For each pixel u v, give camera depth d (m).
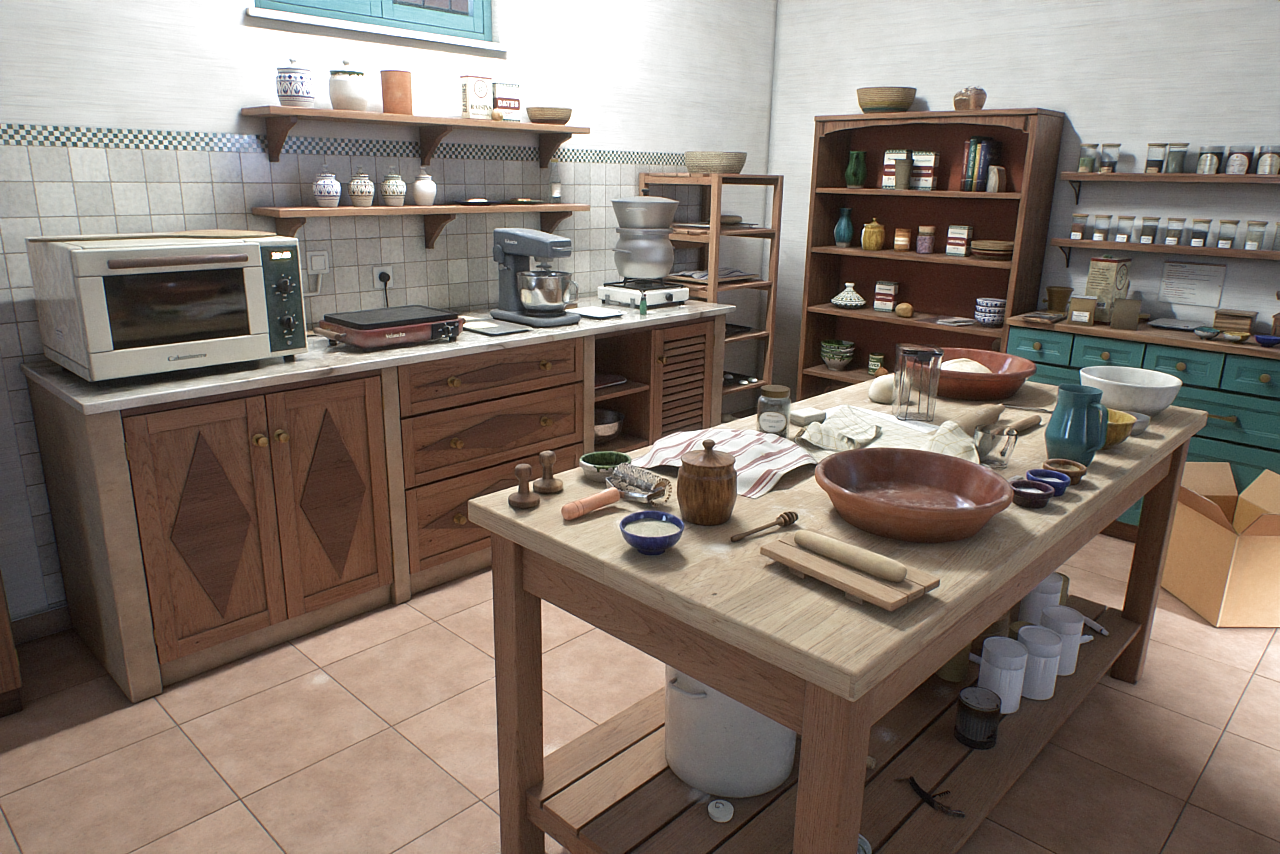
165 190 2.760
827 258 4.655
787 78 4.788
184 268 2.338
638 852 1.661
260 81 2.902
